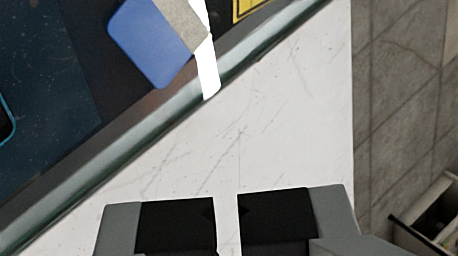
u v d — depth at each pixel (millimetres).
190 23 614
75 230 647
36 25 514
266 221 103
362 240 96
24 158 564
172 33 607
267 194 110
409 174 3631
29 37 514
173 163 696
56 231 631
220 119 713
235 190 791
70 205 637
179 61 629
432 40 3120
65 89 559
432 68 3247
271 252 99
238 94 714
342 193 108
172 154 689
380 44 2842
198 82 678
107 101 1229
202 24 624
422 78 3227
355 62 2779
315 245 97
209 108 694
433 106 3444
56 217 632
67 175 625
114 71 1138
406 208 3815
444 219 4170
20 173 568
